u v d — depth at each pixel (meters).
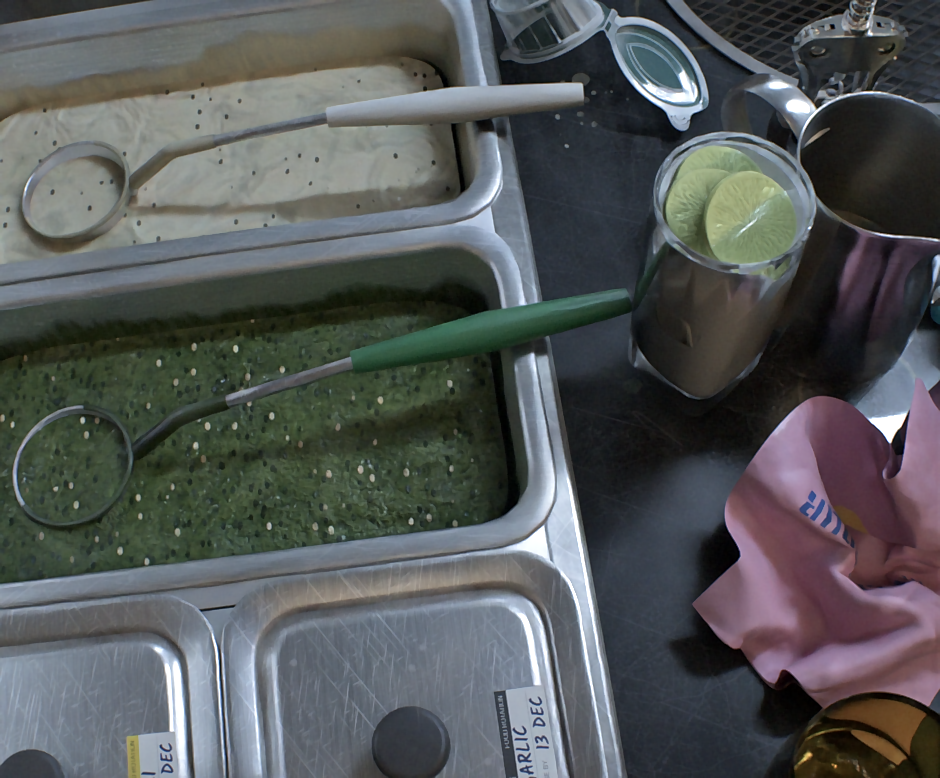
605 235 0.704
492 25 0.772
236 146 0.750
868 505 0.598
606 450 0.648
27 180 0.737
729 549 0.624
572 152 0.729
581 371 0.668
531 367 0.627
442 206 0.669
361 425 0.663
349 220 0.667
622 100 0.744
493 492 0.644
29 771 0.520
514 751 0.546
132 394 0.674
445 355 0.620
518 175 0.721
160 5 0.742
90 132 0.758
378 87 0.766
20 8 0.910
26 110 0.767
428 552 0.588
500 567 0.583
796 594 0.602
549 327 0.620
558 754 0.549
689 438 0.650
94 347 0.687
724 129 0.650
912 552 0.597
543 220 0.709
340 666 0.564
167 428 0.633
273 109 0.761
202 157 0.747
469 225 0.667
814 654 0.577
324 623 0.573
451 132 0.748
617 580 0.619
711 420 0.654
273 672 0.564
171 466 0.656
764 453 0.589
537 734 0.549
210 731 0.553
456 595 0.582
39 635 0.574
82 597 0.582
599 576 0.620
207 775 0.544
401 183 0.735
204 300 0.671
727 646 0.603
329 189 0.734
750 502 0.601
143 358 0.683
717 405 0.657
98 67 0.752
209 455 0.658
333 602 0.578
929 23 0.765
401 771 0.517
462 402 0.667
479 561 0.584
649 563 0.622
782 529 0.600
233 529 0.640
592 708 0.553
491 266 0.655
